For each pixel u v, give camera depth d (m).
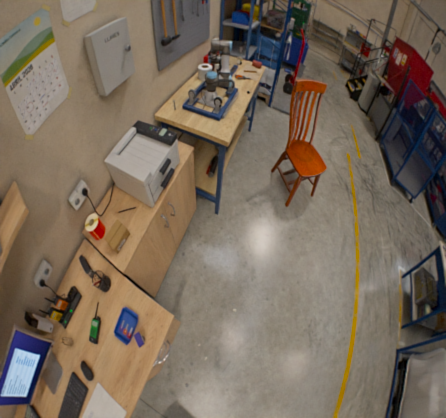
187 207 1.649
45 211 0.676
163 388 1.149
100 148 0.973
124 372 0.665
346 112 3.515
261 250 1.800
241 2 2.102
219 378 1.219
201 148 2.175
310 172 1.738
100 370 0.644
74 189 0.854
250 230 1.909
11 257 0.466
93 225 0.893
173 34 1.199
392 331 1.180
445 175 1.475
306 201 2.119
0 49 0.191
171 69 1.392
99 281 0.818
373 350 1.145
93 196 1.024
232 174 2.279
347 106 3.715
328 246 1.818
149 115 1.345
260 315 1.487
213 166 1.959
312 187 2.237
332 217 2.012
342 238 1.866
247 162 2.393
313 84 1.535
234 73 1.816
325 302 1.511
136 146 1.087
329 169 2.434
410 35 2.304
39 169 0.591
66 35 0.482
